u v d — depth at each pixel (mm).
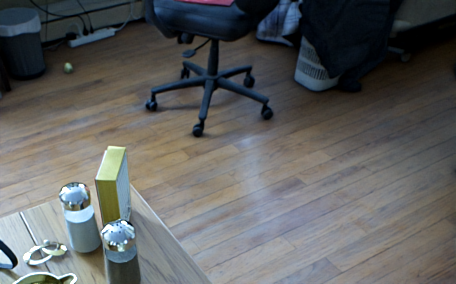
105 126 1975
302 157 1775
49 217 511
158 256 465
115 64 2381
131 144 1875
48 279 416
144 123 1981
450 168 1698
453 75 2181
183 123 1971
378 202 1583
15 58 2196
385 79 2176
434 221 1510
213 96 2120
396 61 2299
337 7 1696
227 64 2339
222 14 1531
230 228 1519
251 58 2376
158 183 1695
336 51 1857
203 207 1595
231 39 1573
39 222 506
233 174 1717
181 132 1923
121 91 2182
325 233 1489
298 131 1899
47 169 1777
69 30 2568
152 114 2030
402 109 1989
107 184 412
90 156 1827
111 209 440
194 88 2178
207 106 1847
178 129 1940
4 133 1963
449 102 2016
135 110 2058
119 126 1971
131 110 2059
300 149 1812
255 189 1653
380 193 1615
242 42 2514
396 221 1516
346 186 1647
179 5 1598
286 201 1602
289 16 2257
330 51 1846
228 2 1575
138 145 1868
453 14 2131
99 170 423
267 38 2475
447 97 2045
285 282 1355
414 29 2052
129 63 2384
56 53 2497
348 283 1345
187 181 1697
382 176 1679
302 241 1468
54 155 1839
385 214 1541
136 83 2232
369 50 1986
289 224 1523
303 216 1547
